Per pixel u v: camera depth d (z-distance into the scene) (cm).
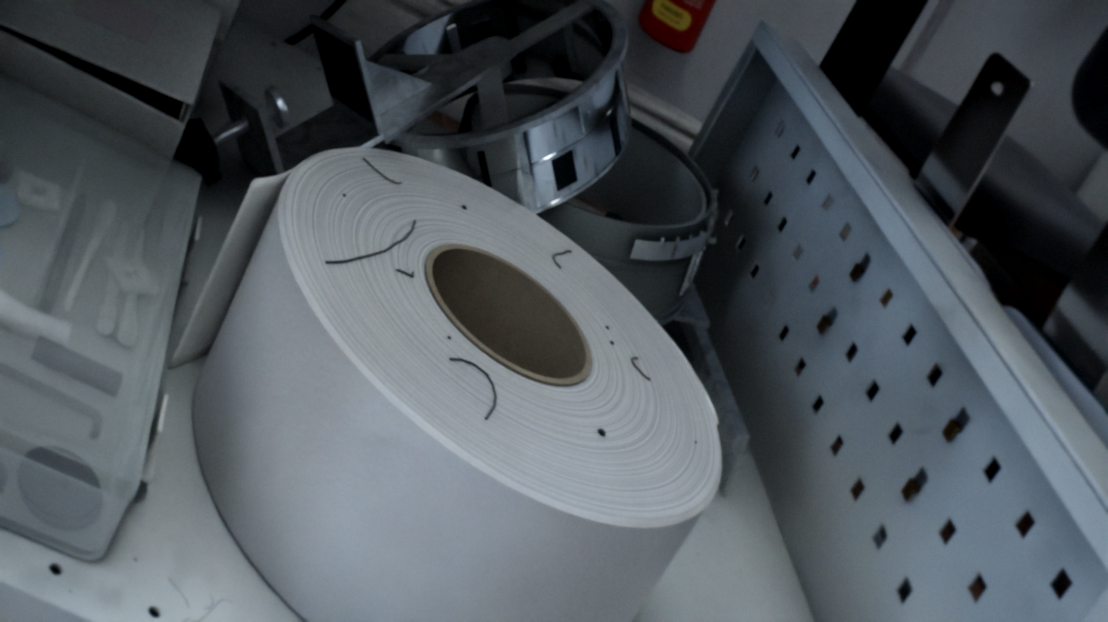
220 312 58.6
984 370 59.0
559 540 46.7
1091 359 61.9
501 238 62.1
